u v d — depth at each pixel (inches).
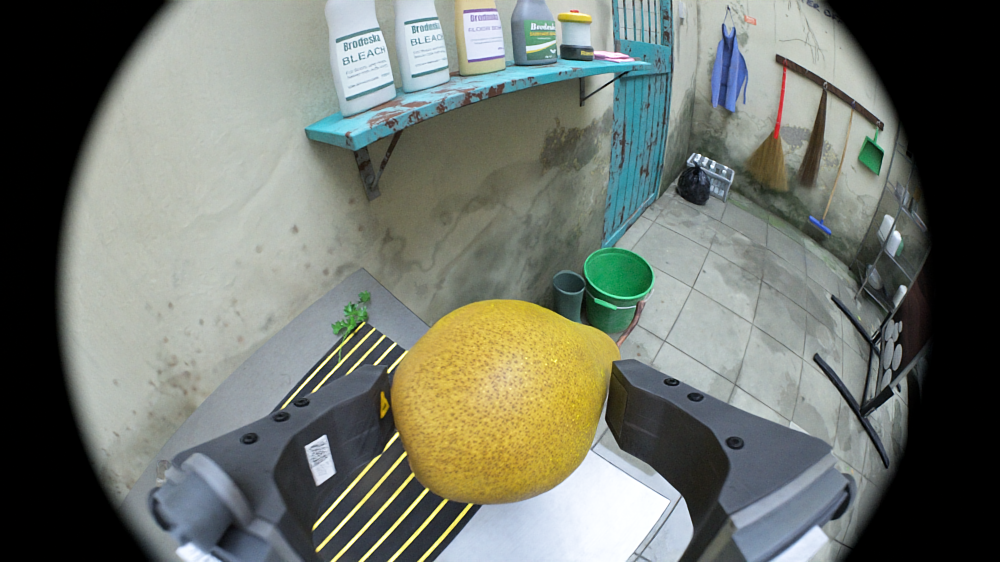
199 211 11.68
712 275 58.15
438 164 24.09
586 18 19.00
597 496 11.02
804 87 38.93
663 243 66.11
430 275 29.53
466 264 32.64
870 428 21.17
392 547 9.80
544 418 3.39
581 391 3.72
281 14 8.95
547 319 4.26
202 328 14.26
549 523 10.48
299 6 9.39
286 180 15.66
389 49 15.66
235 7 6.28
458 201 27.71
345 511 10.87
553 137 32.94
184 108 7.81
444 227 28.00
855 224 45.26
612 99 38.24
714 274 58.28
